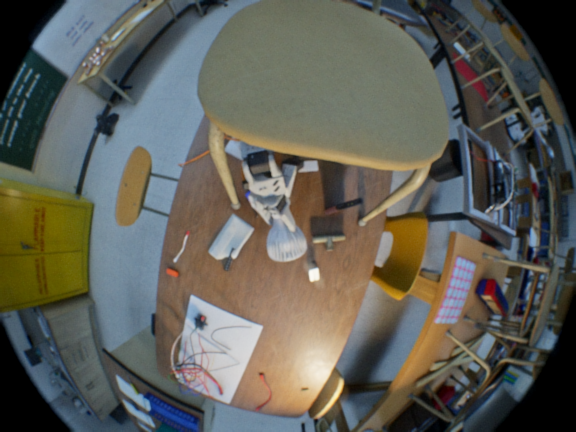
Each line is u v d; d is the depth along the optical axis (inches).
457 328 21.77
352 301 22.66
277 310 22.64
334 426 45.96
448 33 28.15
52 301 24.11
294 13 7.71
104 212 52.93
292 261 23.07
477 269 22.57
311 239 23.24
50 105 18.17
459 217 27.63
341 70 7.25
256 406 21.23
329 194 23.59
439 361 21.27
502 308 16.49
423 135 7.00
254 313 22.62
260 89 7.10
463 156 23.22
